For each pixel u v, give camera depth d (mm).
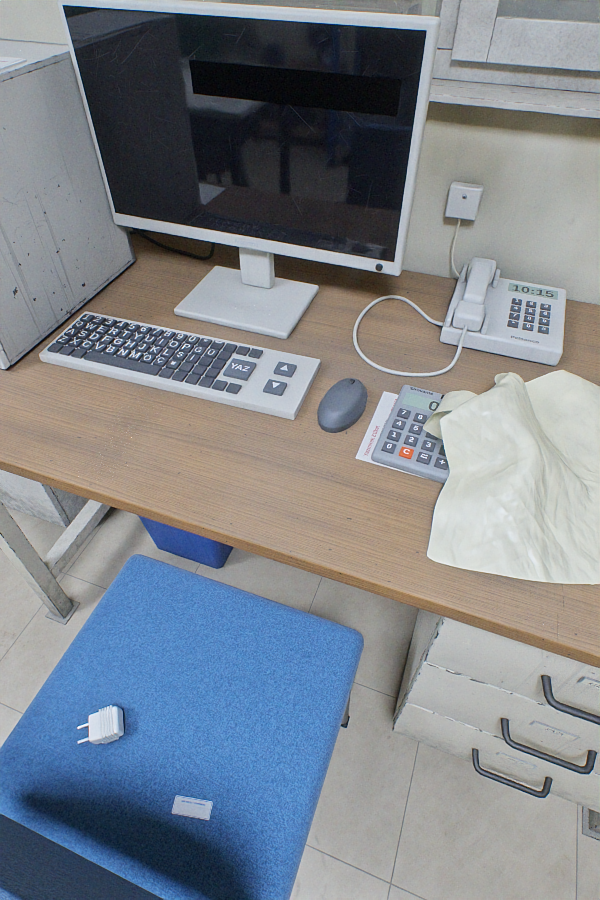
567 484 650
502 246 976
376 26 633
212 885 628
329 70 681
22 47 806
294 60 687
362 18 633
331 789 1099
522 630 557
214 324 934
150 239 1103
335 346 890
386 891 989
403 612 1362
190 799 686
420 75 651
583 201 880
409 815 1069
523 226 939
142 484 689
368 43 646
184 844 655
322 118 723
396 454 703
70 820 671
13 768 710
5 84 709
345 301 984
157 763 714
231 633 837
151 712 758
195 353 846
